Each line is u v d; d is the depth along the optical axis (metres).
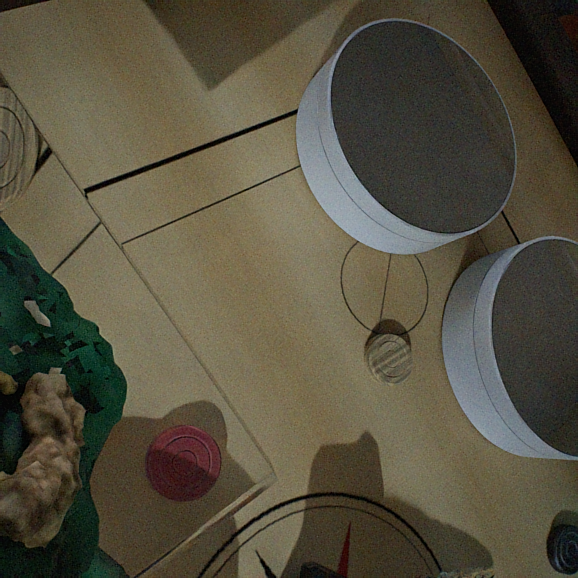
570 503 0.372
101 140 0.287
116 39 0.302
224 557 0.269
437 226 0.316
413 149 0.321
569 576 0.359
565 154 0.448
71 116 0.282
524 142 0.429
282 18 0.354
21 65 0.277
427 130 0.329
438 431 0.338
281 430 0.295
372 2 0.391
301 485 0.294
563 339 0.341
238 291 0.301
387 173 0.309
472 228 0.328
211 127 0.315
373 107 0.314
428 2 0.416
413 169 0.318
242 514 0.277
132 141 0.294
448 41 0.353
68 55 0.288
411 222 0.309
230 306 0.297
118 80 0.297
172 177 0.299
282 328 0.308
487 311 0.321
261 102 0.334
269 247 0.315
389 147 0.313
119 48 0.302
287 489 0.290
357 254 0.341
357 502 0.305
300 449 0.298
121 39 0.303
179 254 0.291
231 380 0.289
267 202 0.321
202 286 0.293
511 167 0.353
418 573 0.312
